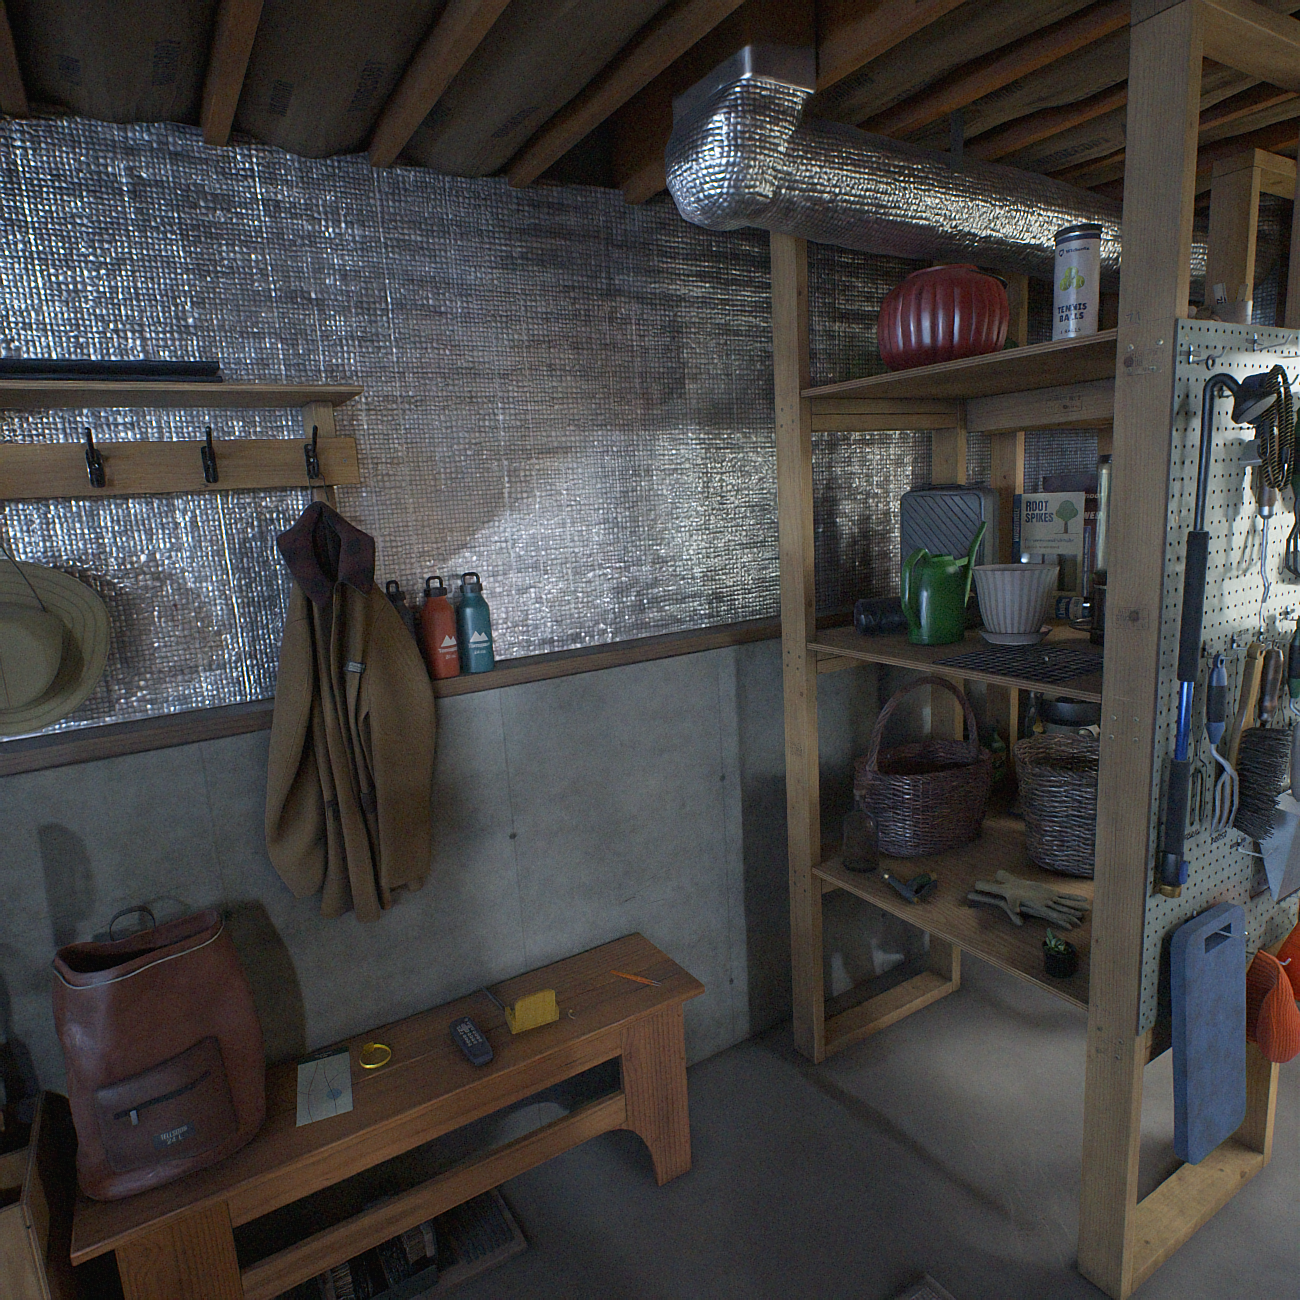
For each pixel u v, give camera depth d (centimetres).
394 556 185.5
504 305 190.8
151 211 154.4
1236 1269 167.0
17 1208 127.3
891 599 213.6
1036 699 242.0
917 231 167.0
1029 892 191.4
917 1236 178.4
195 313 159.9
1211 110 175.2
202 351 161.3
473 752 189.0
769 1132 209.5
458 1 124.4
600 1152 206.4
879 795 220.6
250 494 168.9
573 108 159.2
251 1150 150.6
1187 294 128.7
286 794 161.3
